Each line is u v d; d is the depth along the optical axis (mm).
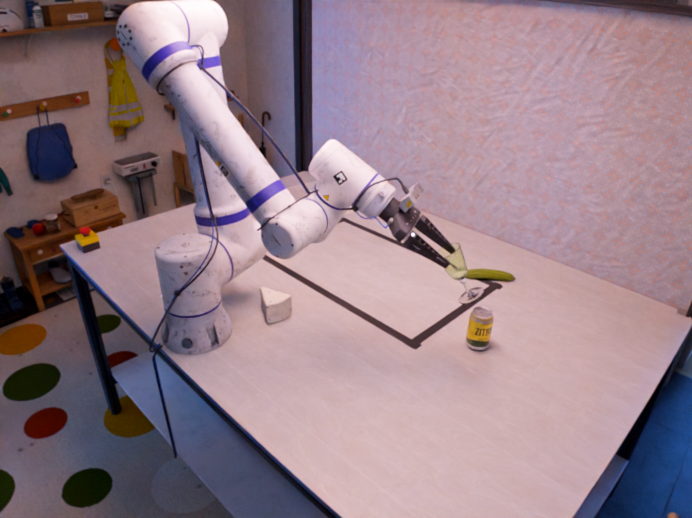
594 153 1656
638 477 2047
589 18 1520
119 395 2442
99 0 2875
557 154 1751
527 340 1463
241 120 3853
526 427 1166
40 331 2866
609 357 1392
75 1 2692
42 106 2863
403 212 1205
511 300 1650
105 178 3410
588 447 1108
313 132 2627
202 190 1373
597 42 1529
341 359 1380
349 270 1804
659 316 1572
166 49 1087
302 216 1152
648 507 1911
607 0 1443
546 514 959
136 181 3509
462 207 2118
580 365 1363
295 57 3554
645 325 1529
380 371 1339
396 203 1196
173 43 1097
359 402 1237
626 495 1969
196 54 1227
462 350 1421
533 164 1829
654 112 1477
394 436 1143
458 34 1868
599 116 1603
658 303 1640
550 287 1725
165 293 1328
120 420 2298
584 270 1815
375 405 1229
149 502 1922
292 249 1125
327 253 1913
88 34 3005
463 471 1057
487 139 1931
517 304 1630
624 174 1606
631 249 1666
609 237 1709
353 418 1190
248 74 3977
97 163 3340
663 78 1426
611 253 1722
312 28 2391
